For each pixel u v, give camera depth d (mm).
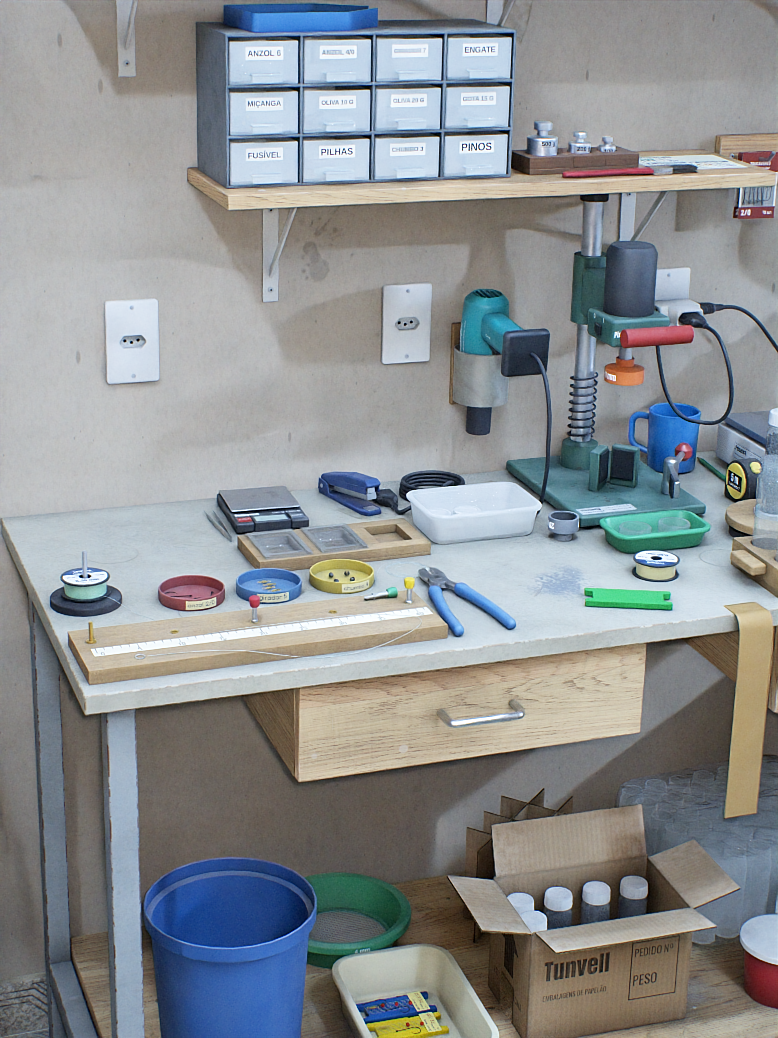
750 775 2464
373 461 2858
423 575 2464
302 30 2437
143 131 2578
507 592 2448
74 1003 2770
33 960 2943
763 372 3038
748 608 2413
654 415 2899
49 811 2781
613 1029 2700
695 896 2698
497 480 2873
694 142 2863
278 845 3024
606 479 2819
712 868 2747
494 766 3113
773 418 2607
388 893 2949
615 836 2794
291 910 2598
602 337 2664
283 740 2344
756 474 2755
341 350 2781
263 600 2392
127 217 2610
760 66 2858
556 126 2779
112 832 2233
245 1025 2472
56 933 2852
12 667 2771
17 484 2682
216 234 2660
